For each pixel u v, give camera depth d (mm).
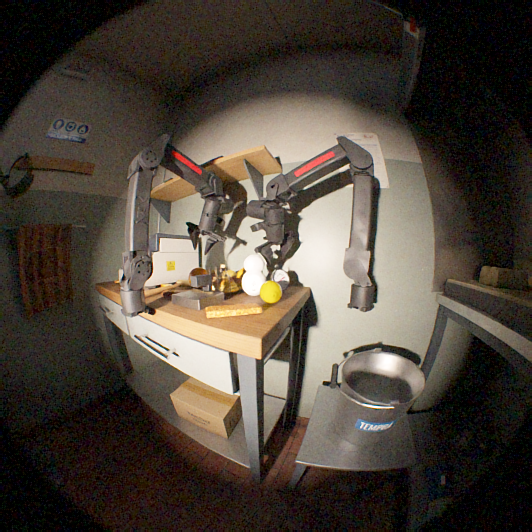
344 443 309
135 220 292
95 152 545
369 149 515
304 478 395
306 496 285
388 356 436
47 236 373
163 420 705
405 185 482
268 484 375
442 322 416
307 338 730
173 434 619
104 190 707
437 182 400
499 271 163
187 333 320
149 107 753
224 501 259
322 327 698
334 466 235
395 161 478
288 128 647
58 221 454
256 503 263
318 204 651
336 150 339
